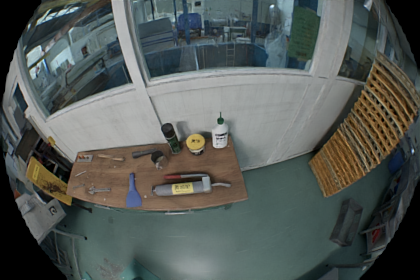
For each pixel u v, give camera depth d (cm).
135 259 68.1
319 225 85.4
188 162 71.6
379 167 100.4
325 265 40.8
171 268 68.8
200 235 98.3
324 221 86.6
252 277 59.9
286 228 94.5
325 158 117.2
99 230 80.7
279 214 107.2
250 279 58.3
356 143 69.7
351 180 70.7
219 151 76.2
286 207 111.3
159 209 52.8
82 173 60.0
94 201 48.6
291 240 83.1
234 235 97.3
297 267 55.8
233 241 92.8
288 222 98.8
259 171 145.7
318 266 44.9
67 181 78.7
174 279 58.8
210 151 76.4
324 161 114.6
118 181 60.8
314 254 60.6
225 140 73.2
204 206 54.9
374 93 43.6
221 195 58.5
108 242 73.5
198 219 110.4
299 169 141.3
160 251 81.9
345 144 88.1
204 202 56.1
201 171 67.8
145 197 56.3
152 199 56.0
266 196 123.8
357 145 68.3
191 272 67.5
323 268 38.7
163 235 95.5
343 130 92.2
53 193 42.4
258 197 124.0
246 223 105.3
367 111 55.0
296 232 88.3
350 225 65.0
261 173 143.7
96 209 99.9
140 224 100.5
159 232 97.4
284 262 65.9
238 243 90.8
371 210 58.1
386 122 34.1
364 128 59.9
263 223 103.1
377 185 80.0
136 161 71.2
